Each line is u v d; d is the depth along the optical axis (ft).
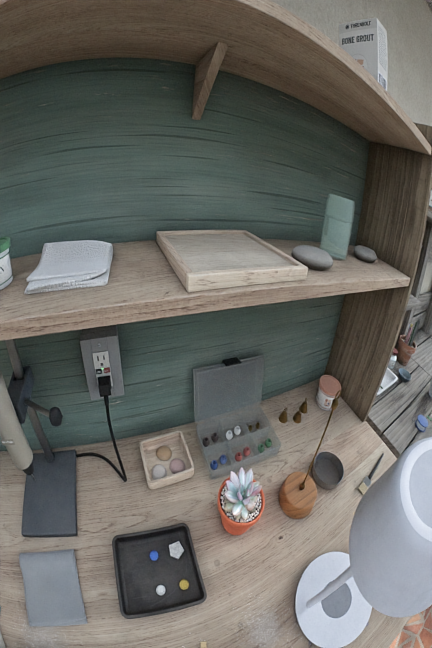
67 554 1.076
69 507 1.345
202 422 2.265
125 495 1.587
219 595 1.122
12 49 0.511
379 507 0.661
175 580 1.163
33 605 0.712
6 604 0.606
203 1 0.573
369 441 2.120
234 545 1.401
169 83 1.174
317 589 1.080
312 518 1.550
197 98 1.194
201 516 1.557
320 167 1.798
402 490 0.583
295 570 1.244
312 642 0.801
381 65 0.979
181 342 1.875
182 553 1.312
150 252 1.300
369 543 0.634
